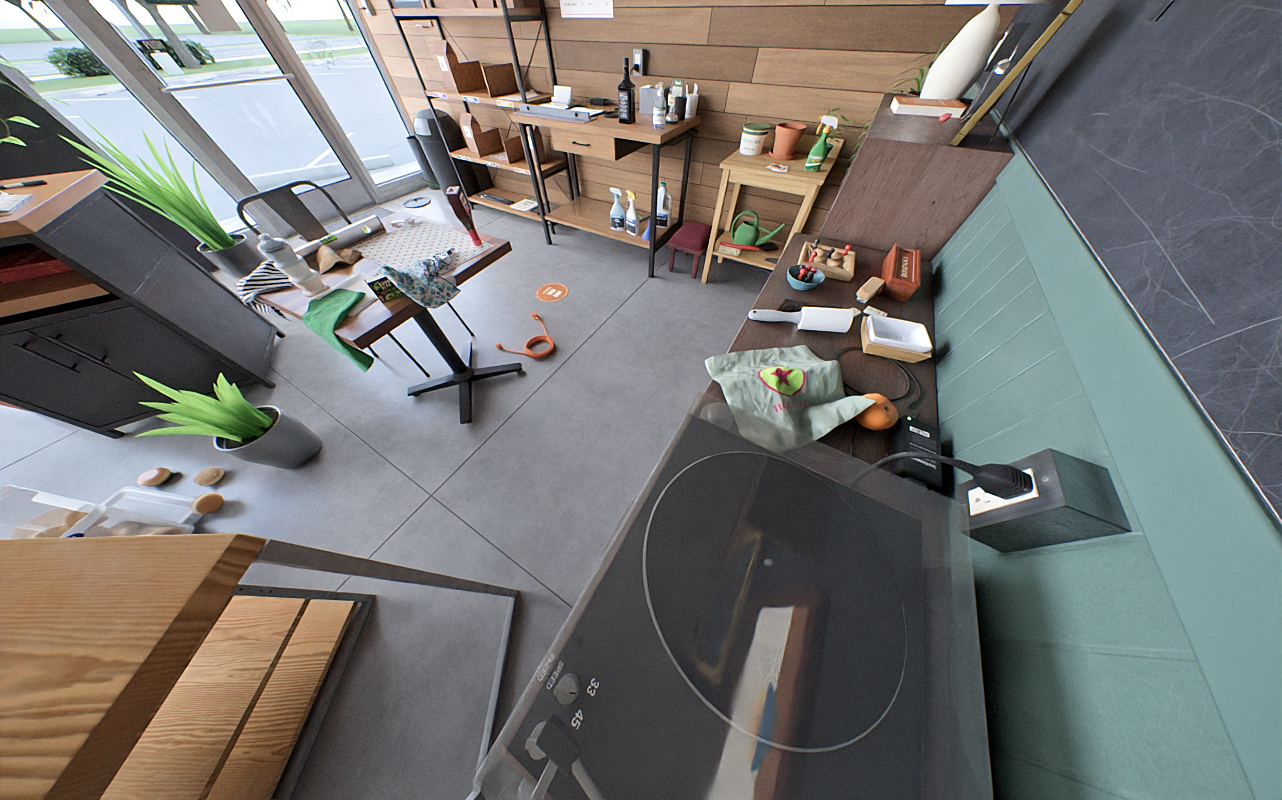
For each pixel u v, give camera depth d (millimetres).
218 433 1200
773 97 1743
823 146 1552
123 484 1383
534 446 1491
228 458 1460
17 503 1332
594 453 1466
